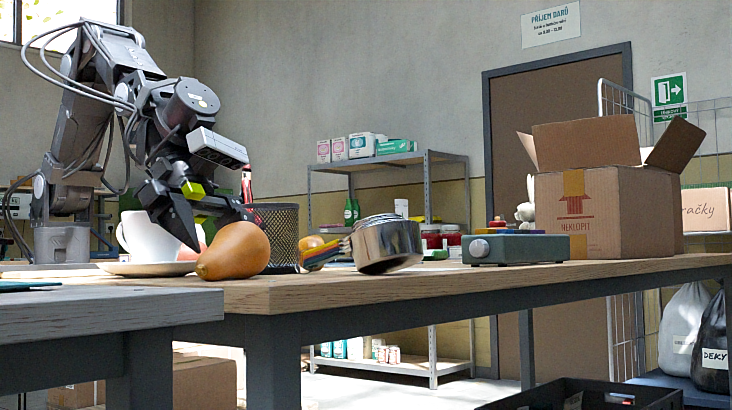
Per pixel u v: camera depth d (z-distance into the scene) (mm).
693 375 3348
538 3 4681
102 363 546
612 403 2335
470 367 4822
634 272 1357
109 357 550
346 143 5128
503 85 4828
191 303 567
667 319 3759
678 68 4095
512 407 2151
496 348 4778
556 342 4517
